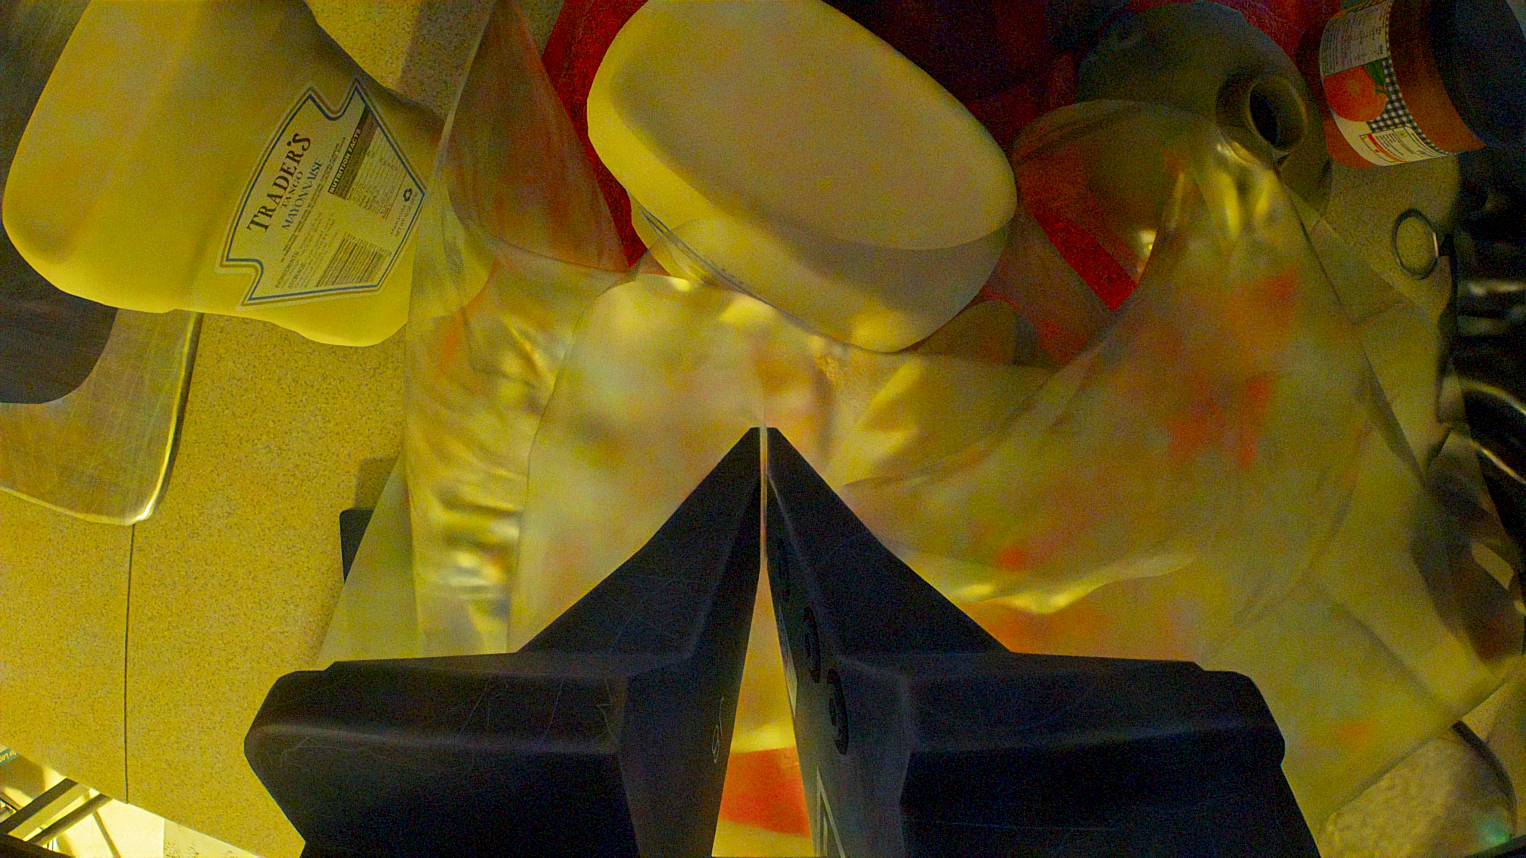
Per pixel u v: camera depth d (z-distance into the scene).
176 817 0.266
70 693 0.260
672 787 0.069
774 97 0.116
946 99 0.116
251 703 0.265
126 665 0.262
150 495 0.253
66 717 0.260
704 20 0.114
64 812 1.148
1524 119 0.197
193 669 0.262
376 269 0.194
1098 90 0.231
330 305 0.186
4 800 0.896
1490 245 0.264
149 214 0.117
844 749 0.071
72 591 0.257
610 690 0.051
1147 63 0.221
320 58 0.141
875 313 0.118
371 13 0.249
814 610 0.082
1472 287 0.264
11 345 0.329
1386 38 0.214
